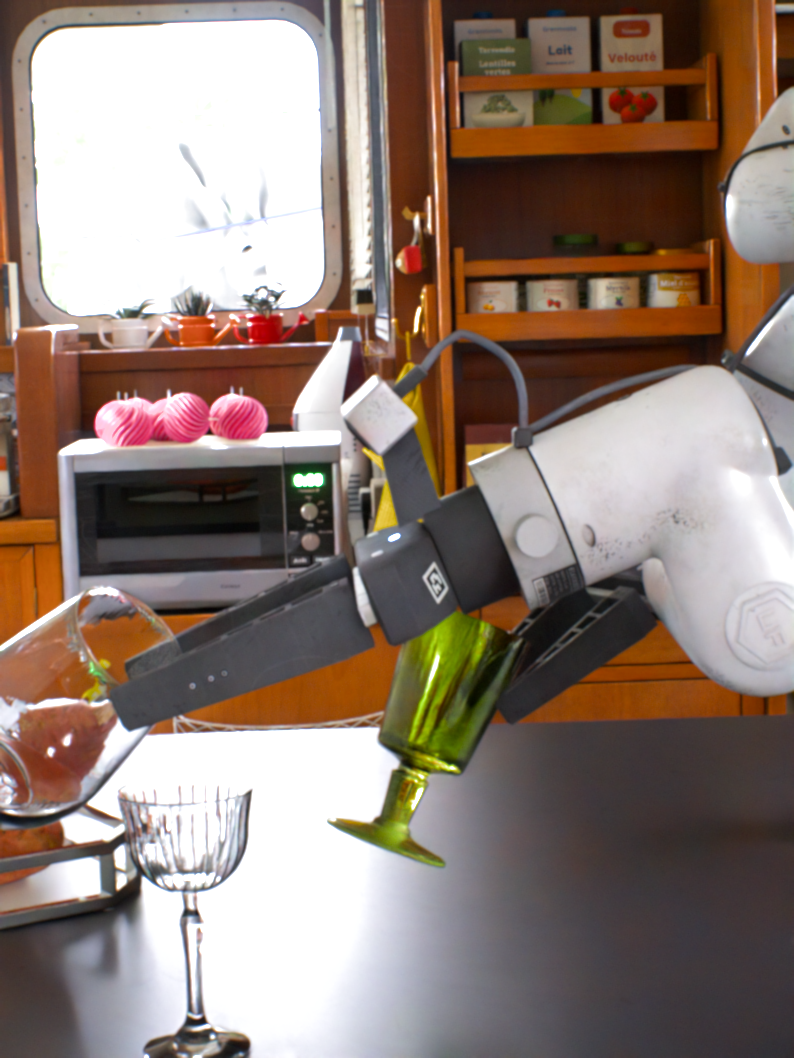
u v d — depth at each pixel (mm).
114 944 1492
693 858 1669
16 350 4355
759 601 981
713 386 992
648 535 992
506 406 3270
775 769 1973
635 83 3054
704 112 3075
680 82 3056
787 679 991
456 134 3037
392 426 967
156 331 4880
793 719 2203
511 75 3050
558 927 1496
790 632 983
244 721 3366
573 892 1584
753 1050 1239
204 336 4875
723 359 1052
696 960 1411
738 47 2912
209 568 3365
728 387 992
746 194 1607
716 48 3078
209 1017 1330
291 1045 1274
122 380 4812
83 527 3353
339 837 1774
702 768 1988
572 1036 1273
